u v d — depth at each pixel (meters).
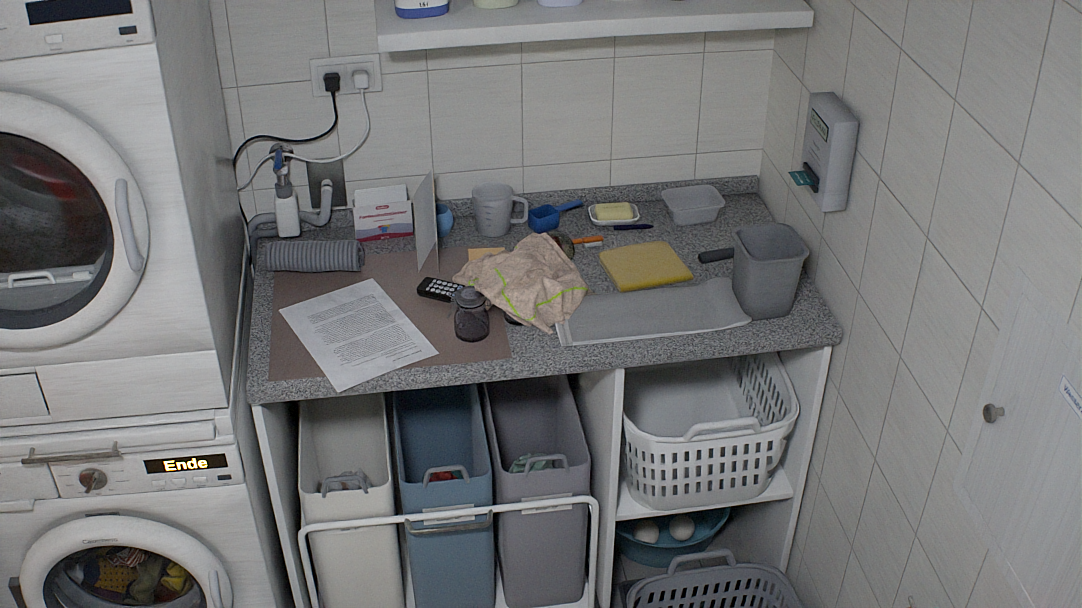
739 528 2.920
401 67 2.329
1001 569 1.609
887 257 1.952
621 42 2.366
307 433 2.599
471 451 2.839
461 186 2.514
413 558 2.462
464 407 2.763
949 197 1.700
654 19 2.101
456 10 2.139
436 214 2.486
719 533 2.927
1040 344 1.467
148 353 1.893
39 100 1.588
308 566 2.395
